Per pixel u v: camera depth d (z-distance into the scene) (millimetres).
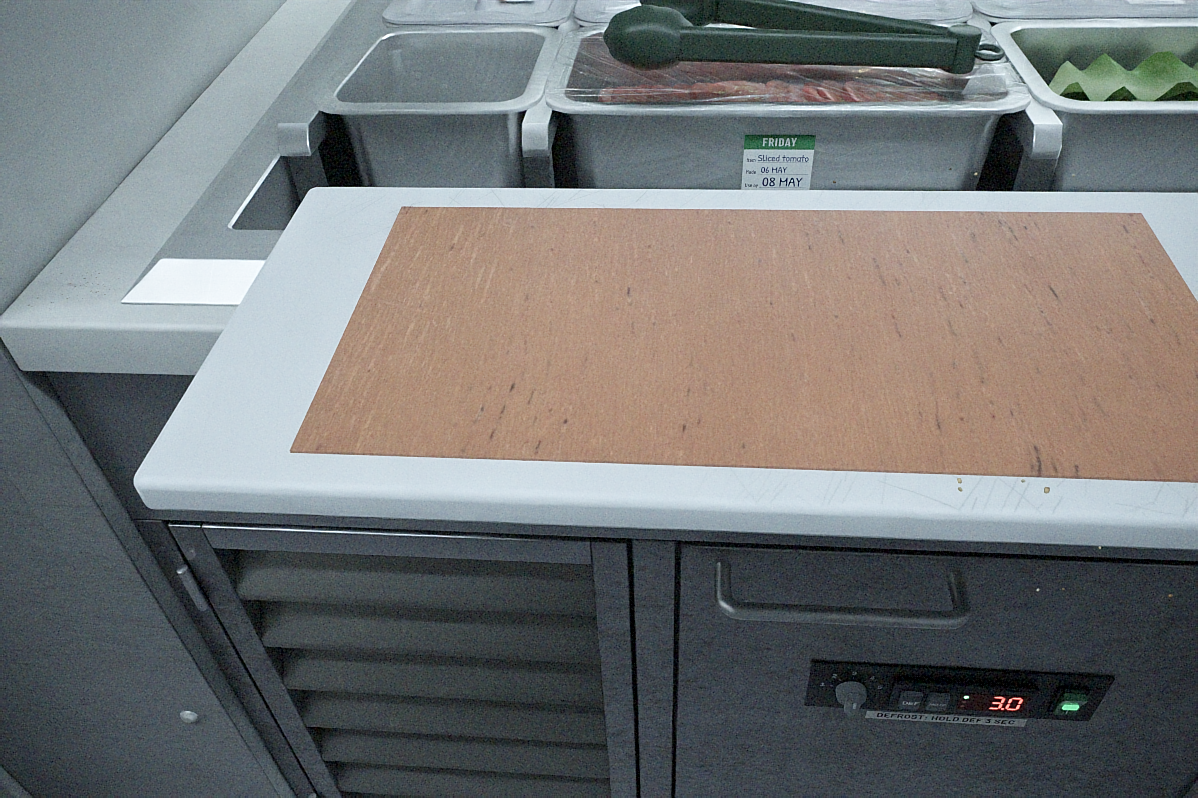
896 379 414
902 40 625
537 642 760
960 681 736
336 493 383
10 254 561
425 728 865
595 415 404
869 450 383
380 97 748
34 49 577
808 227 506
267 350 450
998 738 795
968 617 619
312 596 732
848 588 664
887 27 652
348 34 793
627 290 471
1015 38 721
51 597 735
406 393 420
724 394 411
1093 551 617
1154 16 720
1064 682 725
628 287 472
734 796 911
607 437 394
